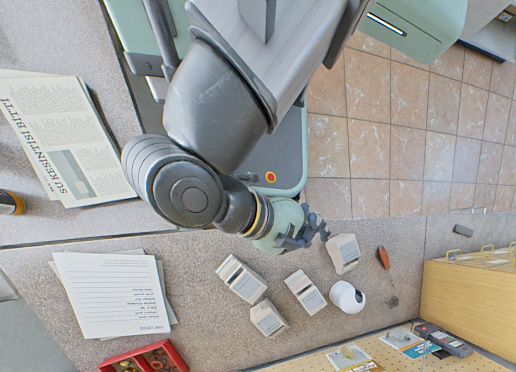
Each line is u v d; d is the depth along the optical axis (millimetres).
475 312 567
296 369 552
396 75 1223
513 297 467
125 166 150
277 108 161
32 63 400
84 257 340
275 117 168
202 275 443
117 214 545
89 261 344
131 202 549
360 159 1319
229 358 534
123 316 393
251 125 160
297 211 273
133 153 144
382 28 301
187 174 150
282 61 140
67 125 436
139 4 162
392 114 1298
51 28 394
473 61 1390
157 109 821
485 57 1416
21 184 453
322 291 580
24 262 320
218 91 137
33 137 421
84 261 341
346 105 1175
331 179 1290
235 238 445
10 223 466
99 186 493
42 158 437
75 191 478
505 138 1763
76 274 343
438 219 663
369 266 616
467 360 530
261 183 934
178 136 148
